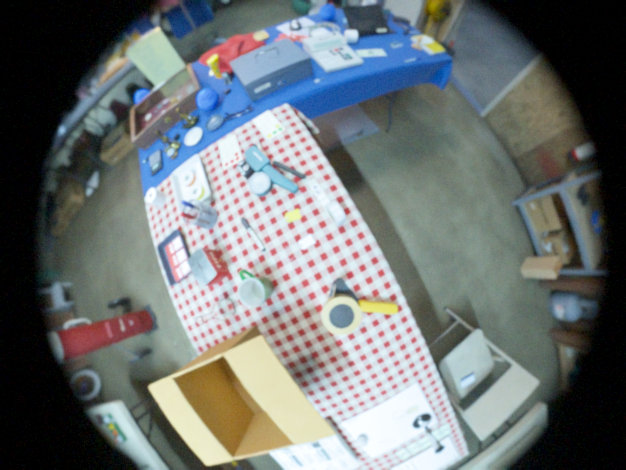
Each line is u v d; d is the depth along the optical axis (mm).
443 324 1210
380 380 501
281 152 584
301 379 509
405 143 1361
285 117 599
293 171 546
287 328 528
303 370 512
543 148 945
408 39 652
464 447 443
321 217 558
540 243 1123
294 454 436
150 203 534
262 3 1736
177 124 621
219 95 628
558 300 1026
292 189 539
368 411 488
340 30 664
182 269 548
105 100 1655
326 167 574
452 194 1309
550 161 933
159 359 1224
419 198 1311
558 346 1038
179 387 326
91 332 664
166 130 610
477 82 1451
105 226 1379
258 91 578
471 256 1255
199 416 317
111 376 1197
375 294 531
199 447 294
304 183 570
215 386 435
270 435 358
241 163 529
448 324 1208
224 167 585
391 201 1314
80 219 1413
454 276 1245
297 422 306
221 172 584
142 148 591
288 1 1714
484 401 581
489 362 765
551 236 1025
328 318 479
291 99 613
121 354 1228
